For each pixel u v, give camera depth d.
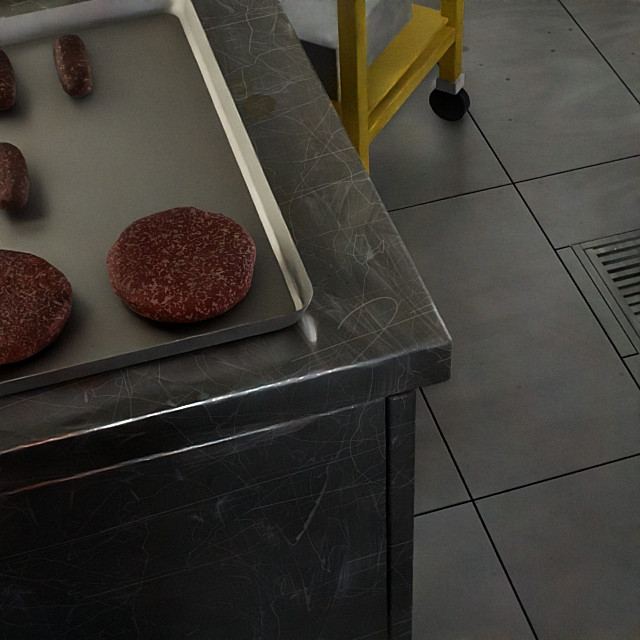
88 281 0.895
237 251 0.883
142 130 1.005
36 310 0.853
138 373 0.838
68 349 0.853
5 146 0.968
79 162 0.982
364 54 1.968
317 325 0.860
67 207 0.948
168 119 1.013
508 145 2.370
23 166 0.953
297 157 0.978
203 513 0.897
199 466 0.862
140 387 0.830
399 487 0.944
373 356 0.840
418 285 0.882
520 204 2.260
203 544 0.921
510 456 1.893
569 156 2.343
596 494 1.841
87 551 0.890
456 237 2.210
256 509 0.910
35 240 0.925
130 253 0.884
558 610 1.717
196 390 0.826
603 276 2.134
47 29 1.099
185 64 1.062
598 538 1.791
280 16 1.106
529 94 2.470
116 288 0.869
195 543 0.917
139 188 0.959
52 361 0.846
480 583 1.750
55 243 0.922
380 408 0.874
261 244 0.913
